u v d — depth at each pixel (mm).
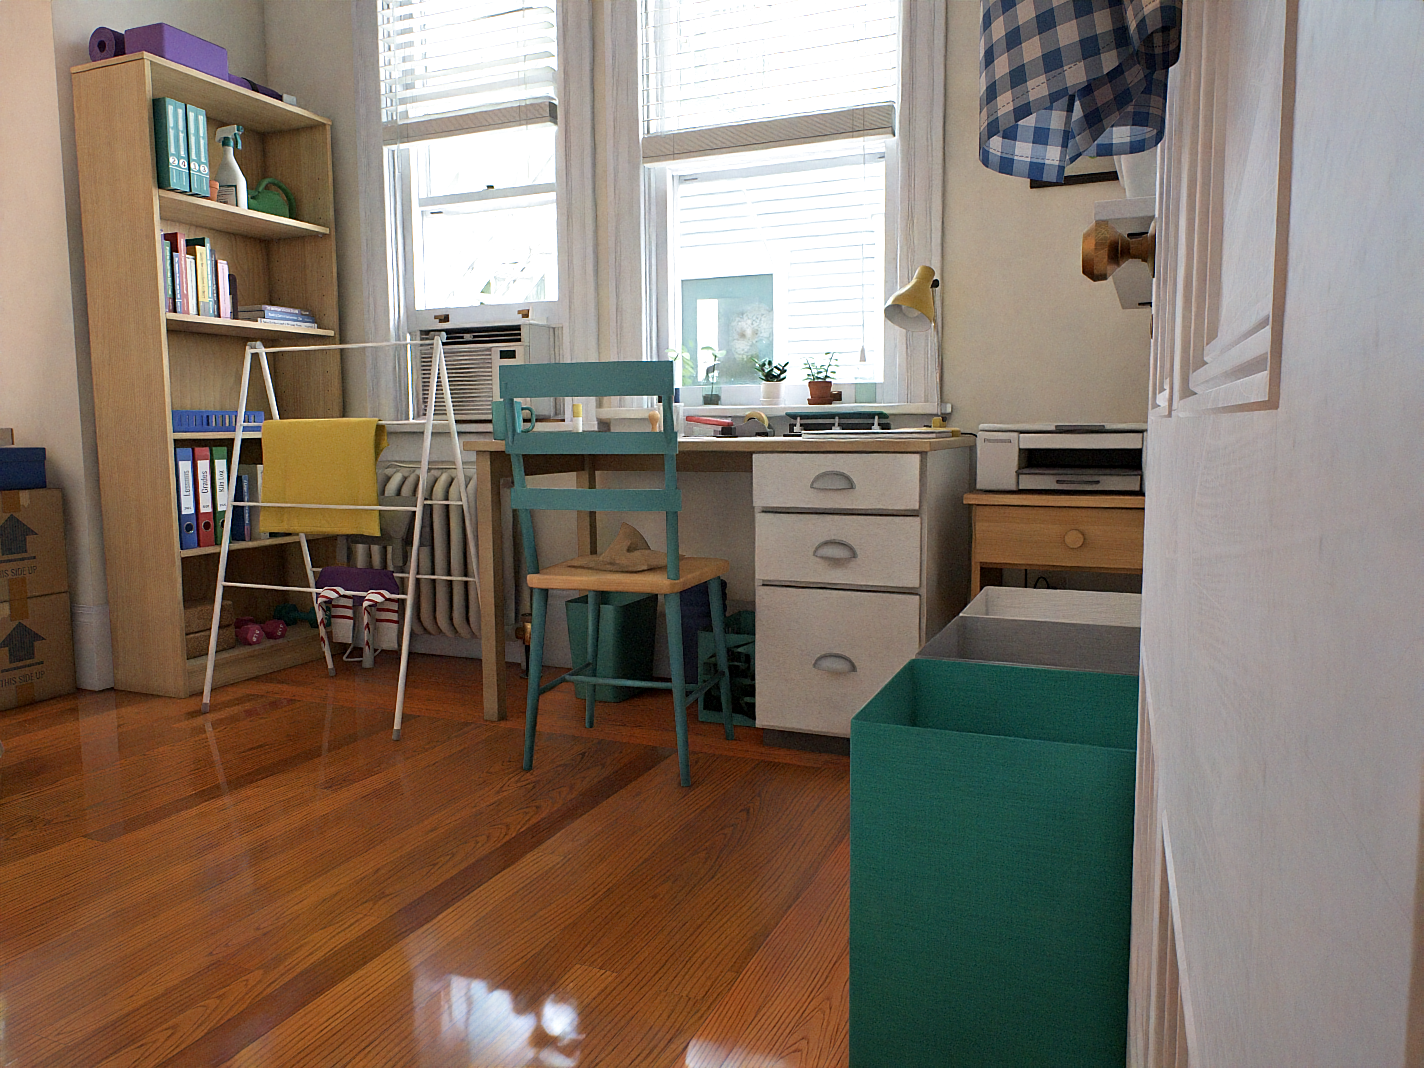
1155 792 614
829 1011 1359
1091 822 1068
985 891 1119
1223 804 277
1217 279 466
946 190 2703
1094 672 1375
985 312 2693
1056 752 1075
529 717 2313
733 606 3049
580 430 2815
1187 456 453
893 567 2246
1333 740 144
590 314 3137
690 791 2182
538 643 2298
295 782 2259
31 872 1810
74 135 2954
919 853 1144
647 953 1513
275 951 1528
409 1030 1325
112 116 2862
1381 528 122
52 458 3064
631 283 3075
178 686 2978
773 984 1426
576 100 3090
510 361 3179
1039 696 1404
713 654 2667
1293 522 182
